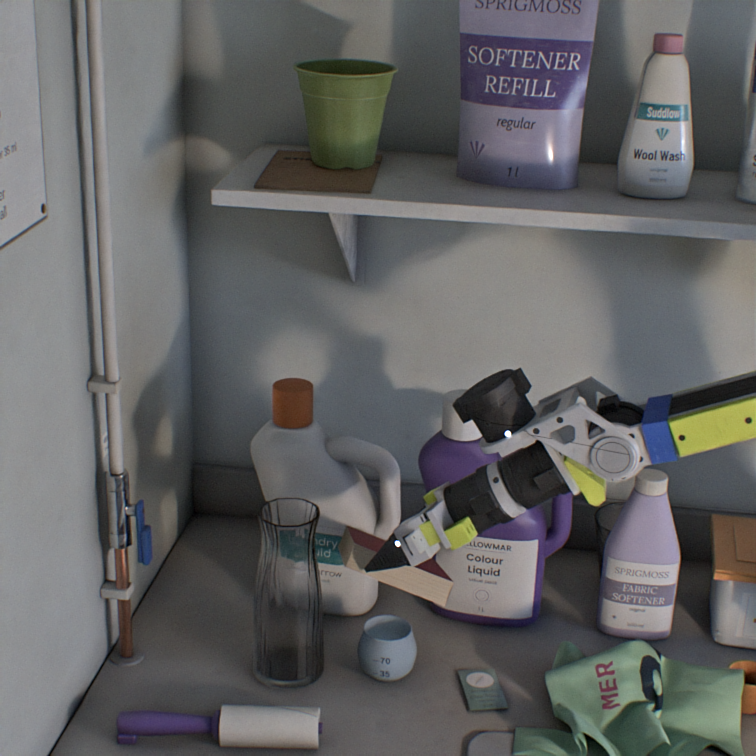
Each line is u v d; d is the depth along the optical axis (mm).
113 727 1376
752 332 1625
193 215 1680
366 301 1687
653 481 1485
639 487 1496
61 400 1295
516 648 1535
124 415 1496
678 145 1394
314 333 1715
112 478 1399
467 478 1311
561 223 1362
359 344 1711
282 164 1505
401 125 1596
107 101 1354
